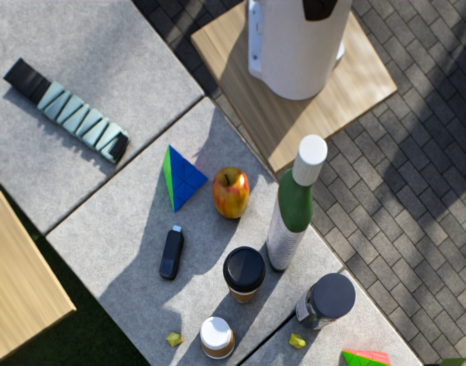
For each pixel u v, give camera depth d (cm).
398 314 126.3
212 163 41.2
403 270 126.4
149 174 40.8
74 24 40.4
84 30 40.4
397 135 126.2
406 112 126.4
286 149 40.6
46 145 40.2
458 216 127.4
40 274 39.2
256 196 41.5
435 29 127.0
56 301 39.2
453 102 127.3
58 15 40.3
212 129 41.2
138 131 40.7
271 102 40.5
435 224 127.0
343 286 31.9
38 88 39.2
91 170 40.5
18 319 39.0
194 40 40.1
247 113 40.4
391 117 126.1
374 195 125.8
